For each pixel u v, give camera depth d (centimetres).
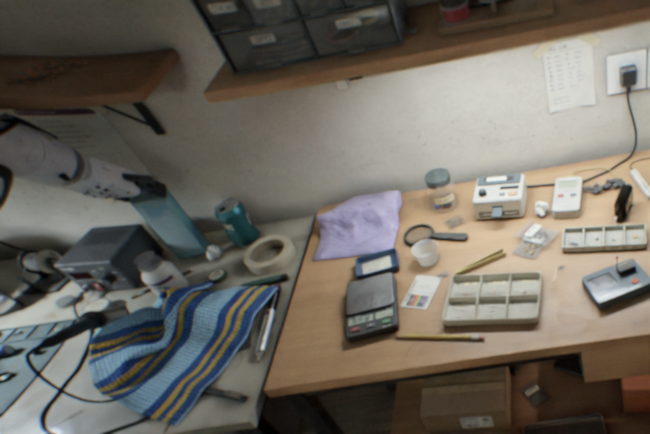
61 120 121.1
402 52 91.7
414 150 129.0
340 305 111.3
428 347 99.6
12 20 109.0
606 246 107.9
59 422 105.4
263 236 135.7
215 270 127.7
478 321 100.0
